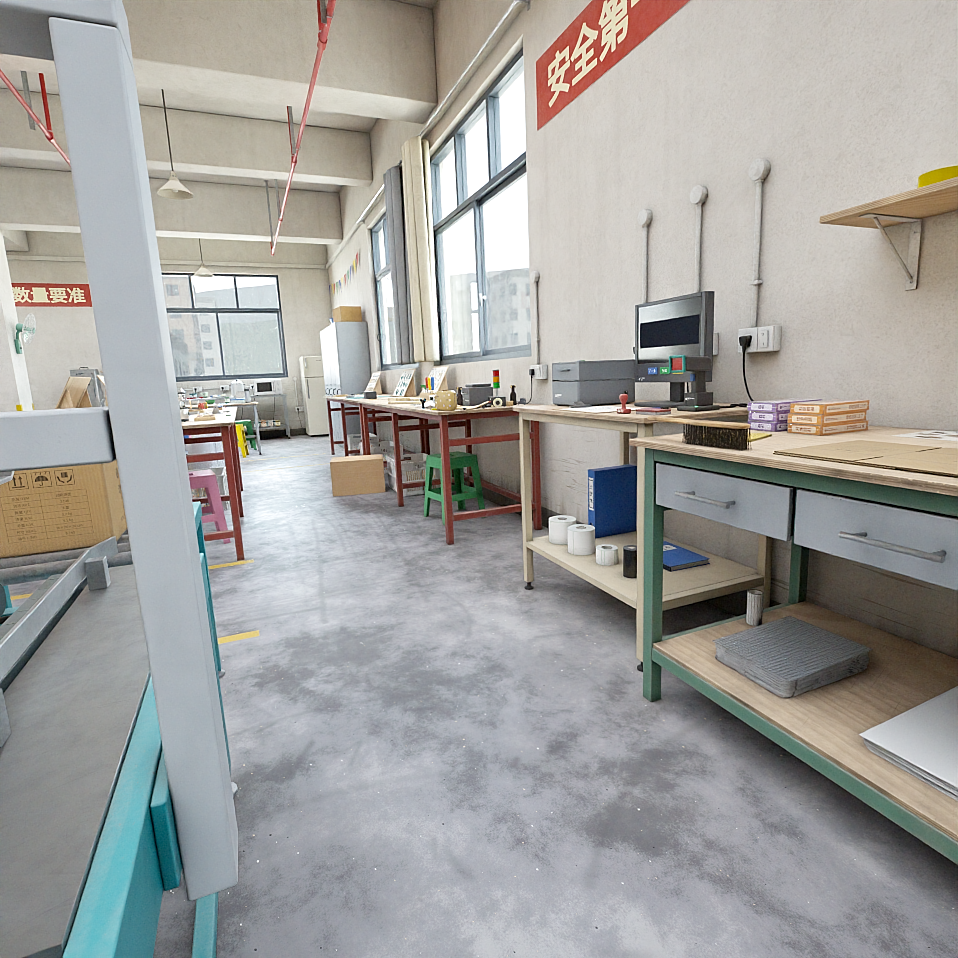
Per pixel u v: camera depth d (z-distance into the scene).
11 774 0.582
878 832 1.190
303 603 2.563
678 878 1.105
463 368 4.688
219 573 3.022
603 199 2.735
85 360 9.225
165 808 0.550
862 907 1.029
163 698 0.553
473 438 3.317
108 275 0.486
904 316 1.561
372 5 4.275
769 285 1.943
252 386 10.218
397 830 1.253
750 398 1.970
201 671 0.563
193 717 0.566
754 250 1.956
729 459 1.274
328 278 10.526
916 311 1.532
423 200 4.825
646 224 2.452
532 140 3.284
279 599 2.623
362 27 4.270
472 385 3.571
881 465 1.019
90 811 0.526
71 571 1.019
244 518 4.240
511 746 1.519
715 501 1.306
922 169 1.482
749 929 0.998
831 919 1.009
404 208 5.452
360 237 7.713
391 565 3.032
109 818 0.523
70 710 0.695
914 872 1.094
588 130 2.785
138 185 0.486
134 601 1.044
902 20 1.486
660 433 2.539
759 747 1.472
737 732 1.536
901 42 1.494
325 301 10.564
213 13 3.888
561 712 1.661
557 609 2.381
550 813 1.282
